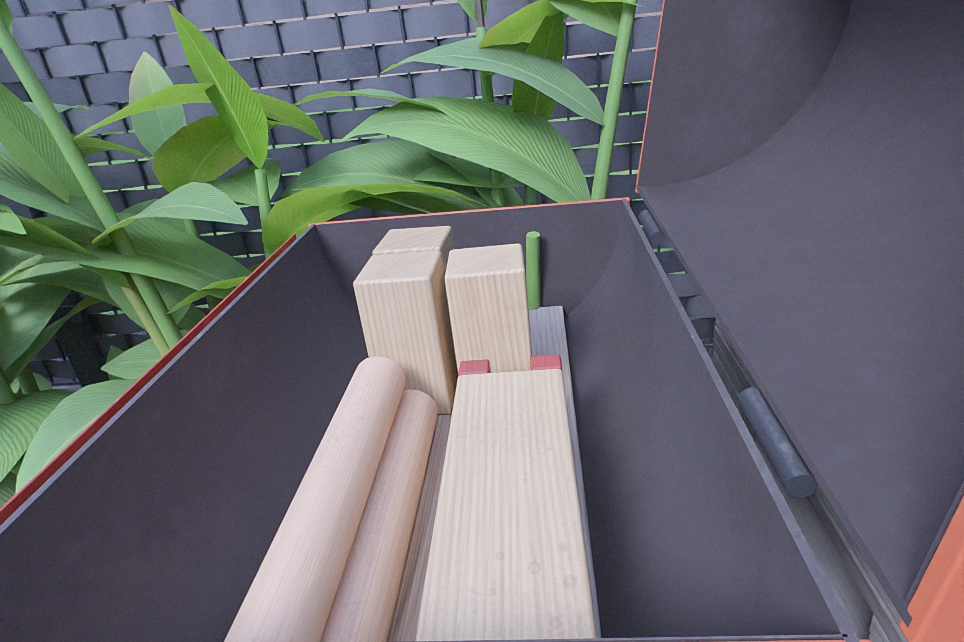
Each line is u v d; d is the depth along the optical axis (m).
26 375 0.984
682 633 0.280
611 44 0.946
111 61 1.000
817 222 0.412
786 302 0.345
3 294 0.922
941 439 0.229
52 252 0.698
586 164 1.029
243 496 0.397
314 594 0.271
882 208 0.379
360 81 0.993
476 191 0.851
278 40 0.969
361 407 0.388
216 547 0.361
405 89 0.996
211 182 0.857
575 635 0.230
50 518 0.280
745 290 0.366
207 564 0.350
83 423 0.714
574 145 1.012
